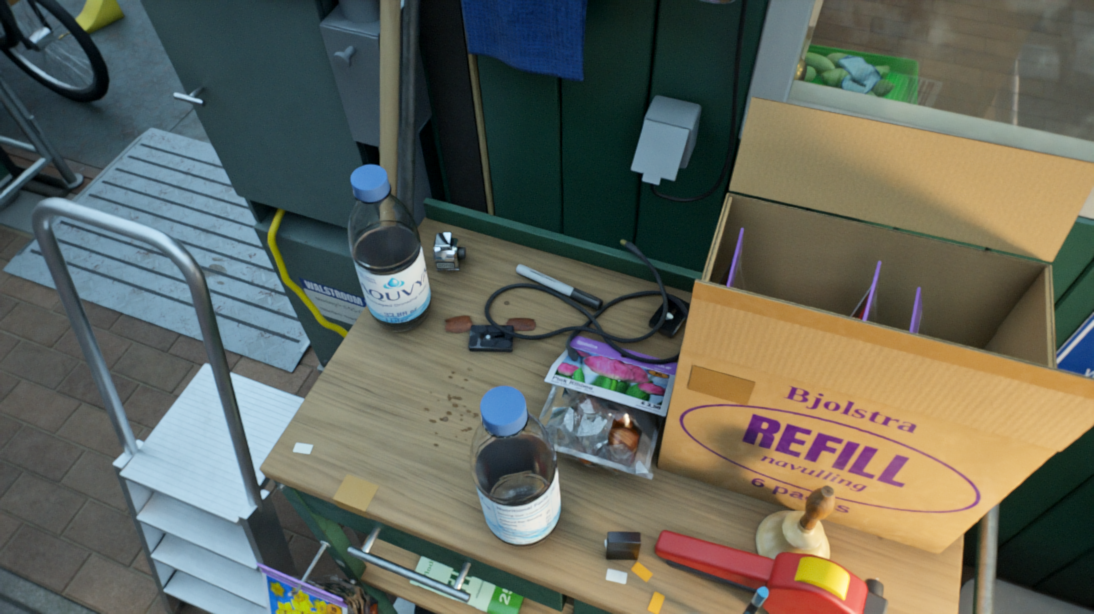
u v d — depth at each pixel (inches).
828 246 33.36
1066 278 40.98
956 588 33.27
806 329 24.84
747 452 32.81
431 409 39.15
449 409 39.13
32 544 71.85
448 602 49.85
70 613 68.02
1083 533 58.17
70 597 68.96
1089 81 108.73
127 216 96.54
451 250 43.34
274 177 55.34
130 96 111.68
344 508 36.97
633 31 39.23
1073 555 60.96
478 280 44.14
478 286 43.88
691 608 33.02
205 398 56.64
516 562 34.38
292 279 66.59
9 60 117.64
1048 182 28.75
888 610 32.79
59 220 96.39
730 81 39.35
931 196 30.43
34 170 94.20
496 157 50.33
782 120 30.70
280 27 43.34
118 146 105.17
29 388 82.15
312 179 53.75
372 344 41.64
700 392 30.34
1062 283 41.32
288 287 68.06
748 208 33.21
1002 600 47.17
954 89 108.39
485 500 30.87
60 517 73.37
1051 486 55.27
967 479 28.83
